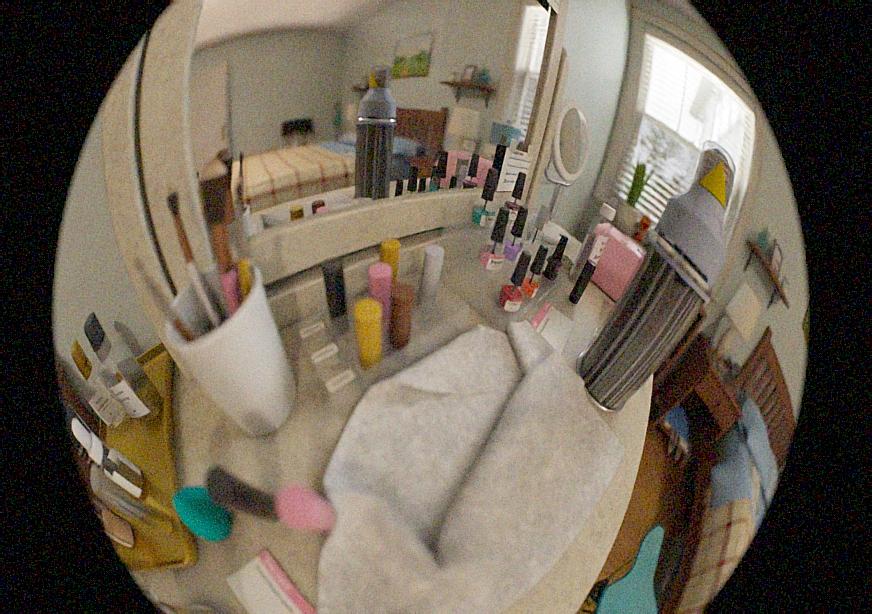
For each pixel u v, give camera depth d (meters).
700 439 0.653
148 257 0.080
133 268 0.069
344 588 0.088
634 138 0.856
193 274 0.103
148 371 0.128
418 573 0.099
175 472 0.085
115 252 0.071
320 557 0.096
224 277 0.117
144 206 0.065
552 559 0.110
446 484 0.154
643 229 0.906
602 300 0.384
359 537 0.114
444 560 0.096
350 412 0.183
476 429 0.188
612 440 0.186
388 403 0.193
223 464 0.119
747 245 0.351
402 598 0.090
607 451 0.177
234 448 0.132
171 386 0.133
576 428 0.187
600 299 0.384
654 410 1.096
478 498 0.136
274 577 0.077
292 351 0.211
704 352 0.658
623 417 0.209
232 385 0.106
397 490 0.145
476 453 0.173
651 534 0.283
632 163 0.900
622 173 1.029
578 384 0.222
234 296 0.127
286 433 0.157
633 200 0.858
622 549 0.521
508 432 0.171
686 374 0.791
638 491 0.721
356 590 0.089
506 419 0.183
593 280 0.419
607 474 0.159
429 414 0.192
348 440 0.163
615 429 0.198
